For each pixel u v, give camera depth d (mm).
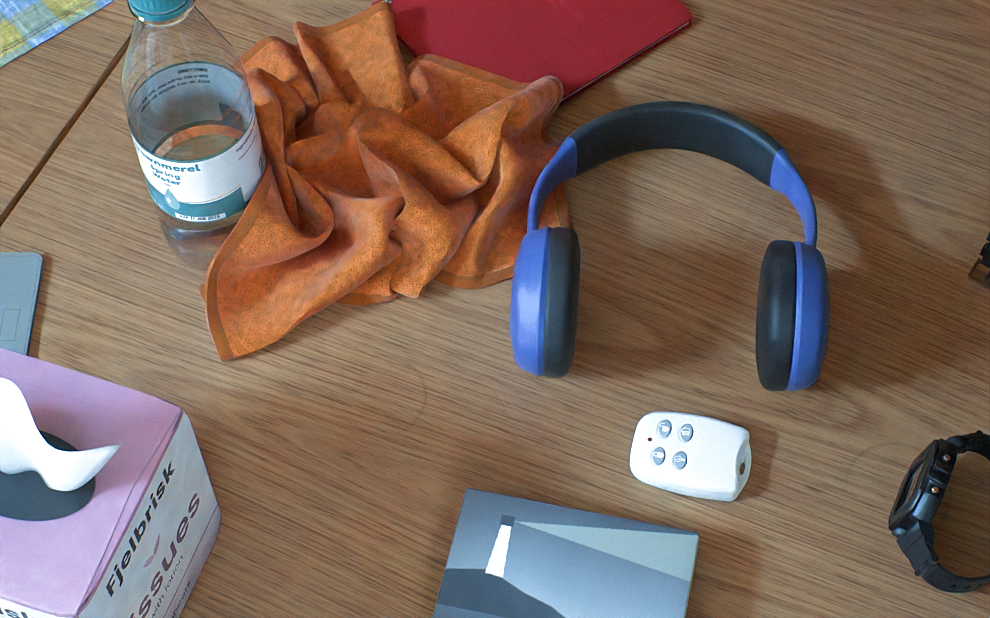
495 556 946
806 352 967
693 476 978
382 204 1033
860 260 1062
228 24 1161
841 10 1157
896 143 1104
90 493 856
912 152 1101
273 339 1033
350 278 1030
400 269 1052
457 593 936
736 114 1118
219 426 1015
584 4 1154
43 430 874
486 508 960
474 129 1062
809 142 1106
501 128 1063
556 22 1147
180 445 888
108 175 1103
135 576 877
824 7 1159
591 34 1142
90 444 870
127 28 1161
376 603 960
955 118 1113
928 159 1098
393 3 1156
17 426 844
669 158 1102
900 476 992
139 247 1077
